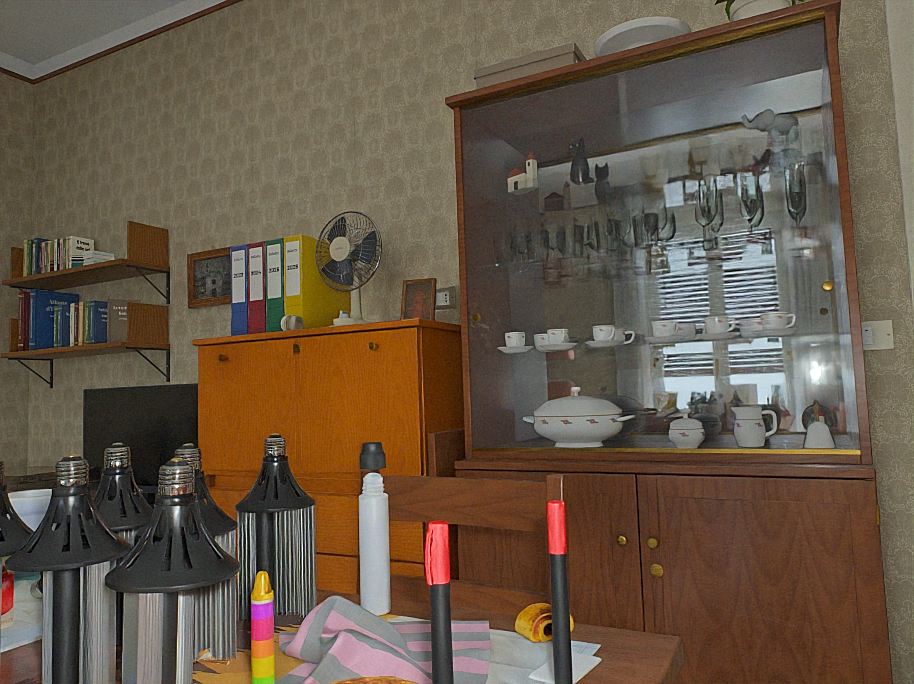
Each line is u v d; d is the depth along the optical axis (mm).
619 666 530
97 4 3115
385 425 1935
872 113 1807
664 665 530
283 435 2109
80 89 3442
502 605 1046
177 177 3066
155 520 413
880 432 1758
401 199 2493
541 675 510
